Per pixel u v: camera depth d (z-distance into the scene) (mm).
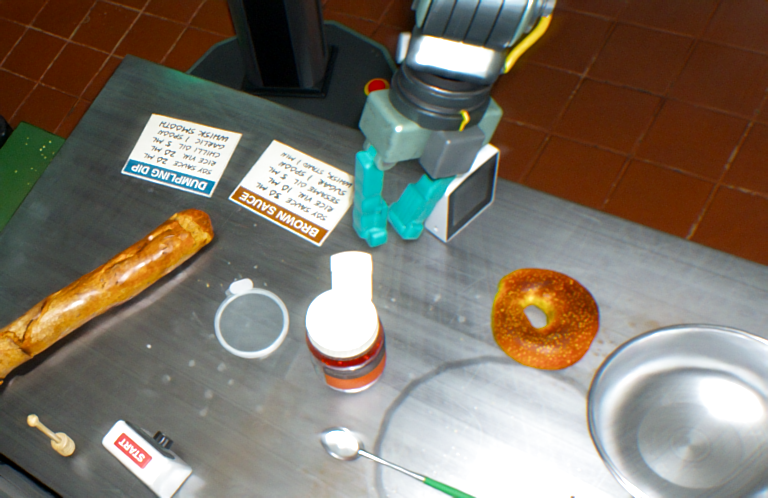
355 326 816
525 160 1849
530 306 871
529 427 825
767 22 1784
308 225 996
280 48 1708
